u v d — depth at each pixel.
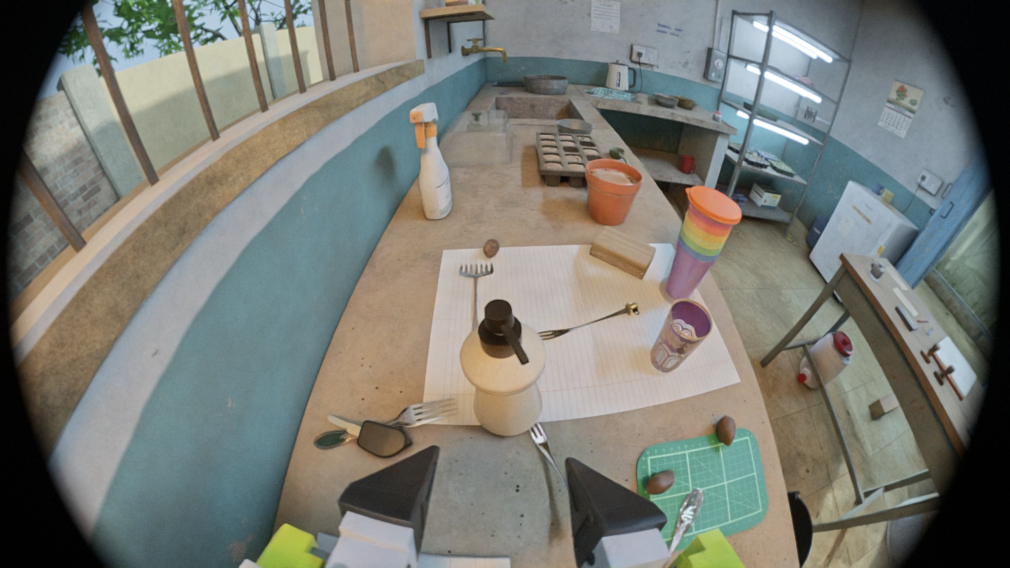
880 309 0.442
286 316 0.292
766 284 1.546
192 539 0.086
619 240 0.480
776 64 1.340
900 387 0.318
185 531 0.083
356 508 0.067
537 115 1.522
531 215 0.589
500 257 0.501
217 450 0.153
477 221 0.578
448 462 0.272
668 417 0.292
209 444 0.146
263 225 0.250
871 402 0.743
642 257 0.449
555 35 1.619
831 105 1.357
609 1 1.375
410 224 0.580
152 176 0.150
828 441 0.718
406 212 0.614
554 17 1.521
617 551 0.062
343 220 0.422
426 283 0.463
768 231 2.005
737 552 0.150
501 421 0.263
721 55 1.412
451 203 0.608
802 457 0.722
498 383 0.210
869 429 0.645
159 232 0.118
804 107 1.493
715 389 0.307
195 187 0.150
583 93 1.587
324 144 0.344
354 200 0.450
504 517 0.227
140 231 0.101
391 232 0.564
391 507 0.072
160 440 0.097
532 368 0.217
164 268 0.125
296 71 0.357
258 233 0.243
